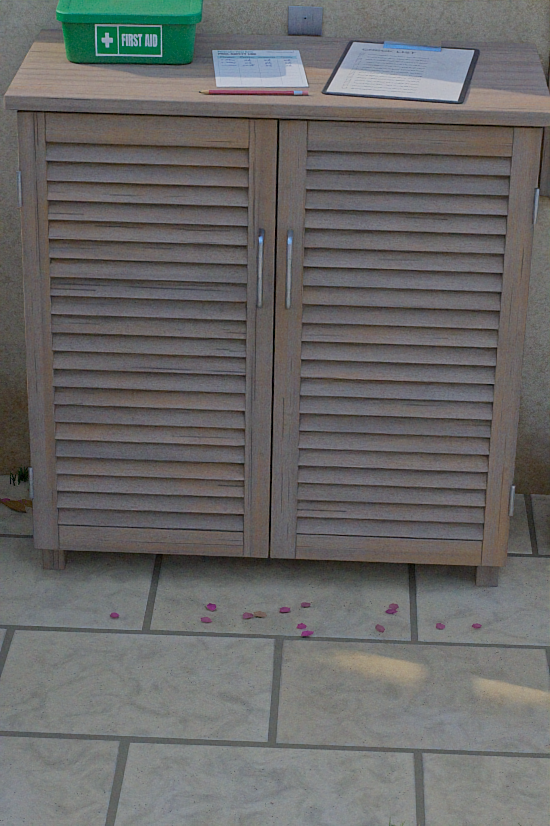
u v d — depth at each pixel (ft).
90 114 10.335
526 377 12.334
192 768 10.002
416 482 11.219
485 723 10.397
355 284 10.697
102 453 11.222
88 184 10.547
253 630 11.171
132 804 9.730
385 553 11.419
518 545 12.090
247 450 11.163
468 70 10.799
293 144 10.359
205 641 11.055
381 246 10.596
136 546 11.468
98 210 10.593
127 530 11.423
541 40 11.394
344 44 11.256
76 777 9.910
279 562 11.852
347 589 11.586
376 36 11.424
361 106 10.217
